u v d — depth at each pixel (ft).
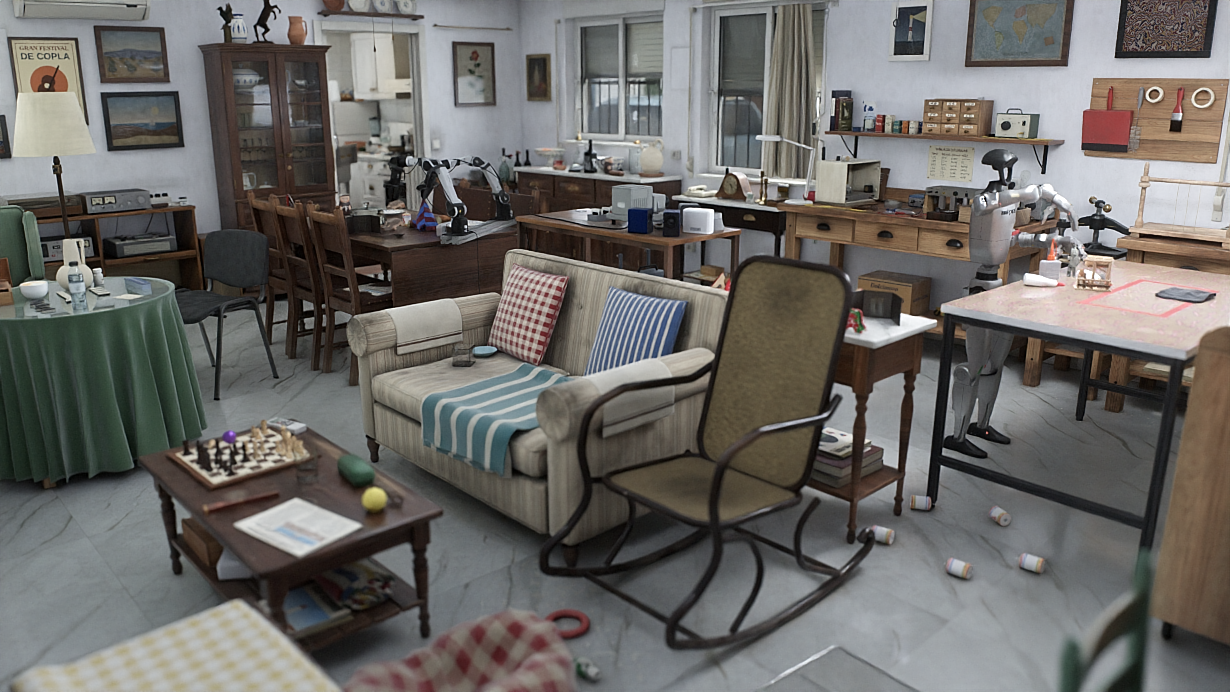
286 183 22.123
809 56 19.862
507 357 12.848
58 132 14.948
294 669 5.857
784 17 20.052
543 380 11.653
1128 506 11.402
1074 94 16.231
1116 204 16.055
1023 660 8.316
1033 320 10.026
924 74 18.277
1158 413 14.710
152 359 12.404
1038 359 15.900
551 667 7.261
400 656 8.433
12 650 8.427
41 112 14.816
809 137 20.452
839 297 8.985
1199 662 8.221
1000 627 8.843
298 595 8.493
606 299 11.776
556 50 26.175
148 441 12.266
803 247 21.265
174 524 9.688
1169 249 13.578
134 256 20.155
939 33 17.881
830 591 9.529
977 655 8.404
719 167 23.122
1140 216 14.161
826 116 20.150
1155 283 11.975
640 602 8.780
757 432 7.986
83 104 19.788
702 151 23.156
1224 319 10.067
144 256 19.973
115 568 9.949
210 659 5.961
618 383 9.591
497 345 13.056
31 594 9.397
